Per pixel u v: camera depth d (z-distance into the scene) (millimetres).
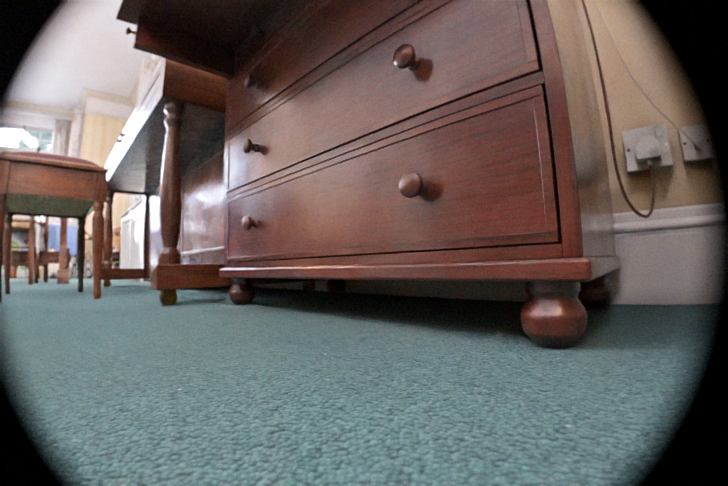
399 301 855
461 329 475
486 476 138
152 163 1471
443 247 425
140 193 2030
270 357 356
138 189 1932
